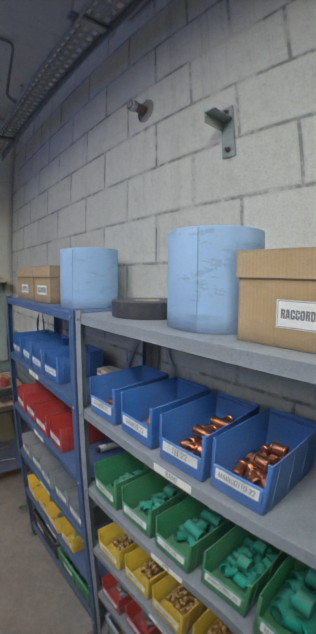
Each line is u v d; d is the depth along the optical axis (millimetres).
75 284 1157
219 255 632
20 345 1649
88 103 1588
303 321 473
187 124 1024
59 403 1603
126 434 852
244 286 568
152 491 990
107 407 916
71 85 1764
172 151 1095
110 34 1059
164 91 1100
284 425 705
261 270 531
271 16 702
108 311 1076
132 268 1336
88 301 1159
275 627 498
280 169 770
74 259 1149
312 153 691
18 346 1673
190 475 647
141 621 971
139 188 1265
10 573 1529
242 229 627
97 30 1057
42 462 1558
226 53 850
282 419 710
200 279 651
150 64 1151
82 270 1147
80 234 1710
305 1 623
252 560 620
